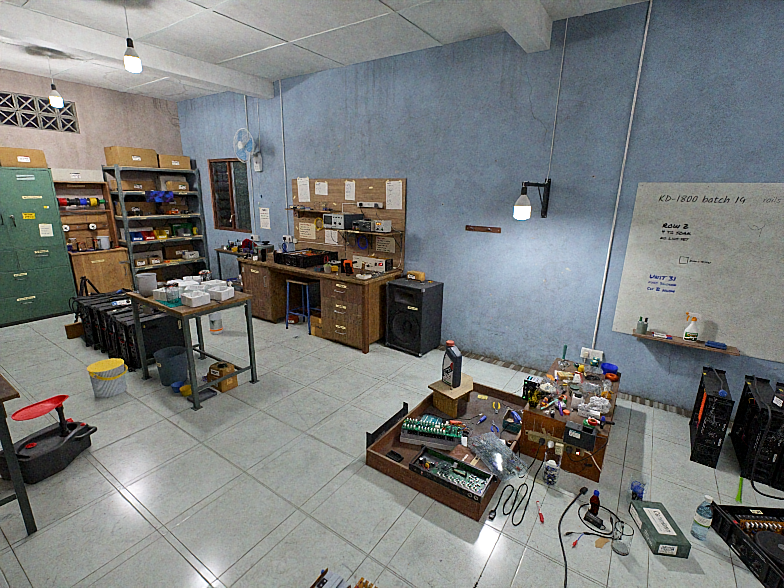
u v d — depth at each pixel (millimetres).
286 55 4126
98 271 5545
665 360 3240
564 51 3189
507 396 3225
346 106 4542
